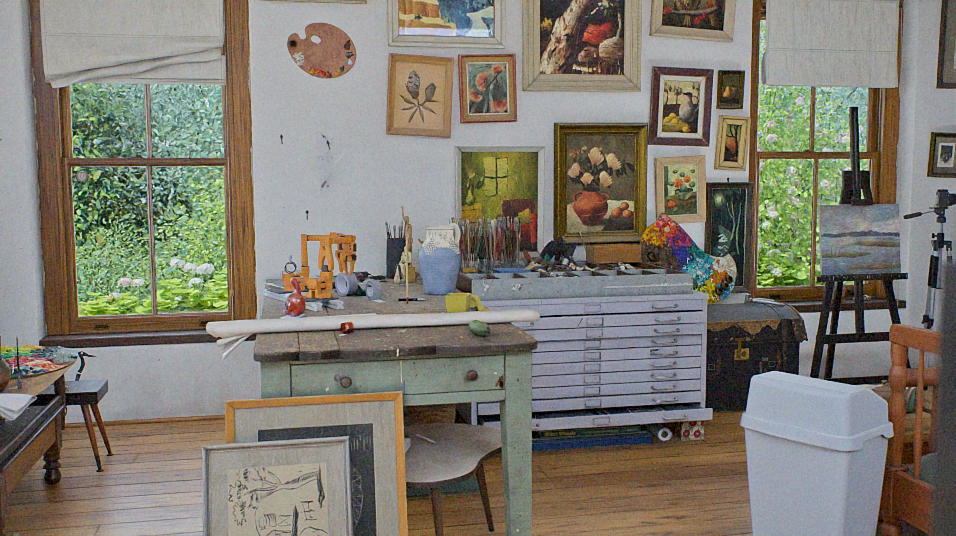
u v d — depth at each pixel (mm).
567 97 5138
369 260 4995
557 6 5043
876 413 2738
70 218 4801
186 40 4722
